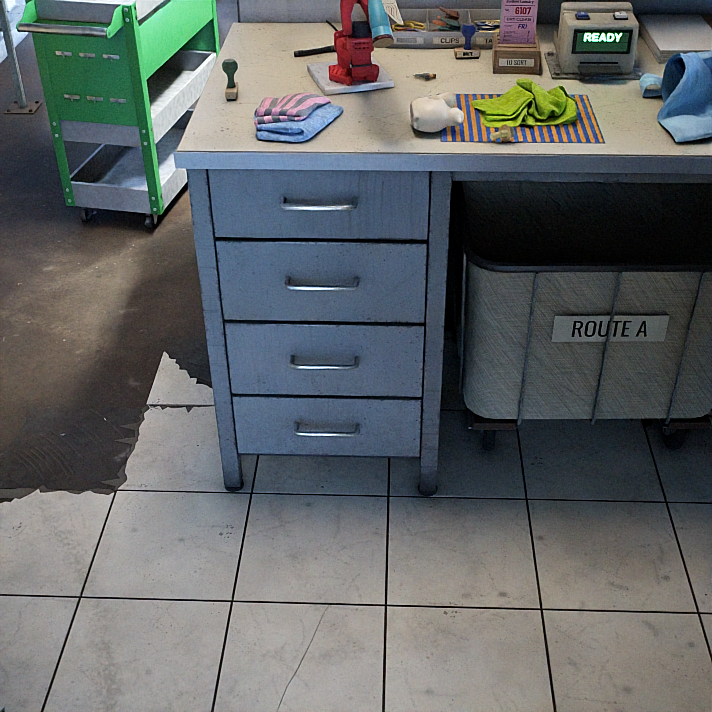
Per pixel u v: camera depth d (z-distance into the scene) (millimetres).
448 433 2575
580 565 2210
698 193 2484
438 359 2153
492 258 2626
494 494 2393
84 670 2000
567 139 1881
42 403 2702
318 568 2210
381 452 2318
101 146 3639
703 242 2456
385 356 2154
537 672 1986
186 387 2741
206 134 1917
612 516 2330
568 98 1970
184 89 3466
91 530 2310
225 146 1872
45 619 2103
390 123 1951
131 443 2561
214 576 2195
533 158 1833
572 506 2358
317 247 2001
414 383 2194
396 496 2393
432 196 1924
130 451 2541
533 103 1934
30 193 3692
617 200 2531
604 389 2312
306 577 2190
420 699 1939
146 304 3080
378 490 2408
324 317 2101
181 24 3369
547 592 2149
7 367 2824
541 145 1862
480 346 2267
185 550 2257
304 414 2260
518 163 1840
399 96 2062
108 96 3175
